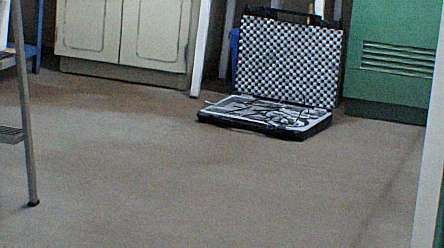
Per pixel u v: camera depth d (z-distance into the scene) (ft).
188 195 12.174
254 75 15.955
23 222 10.970
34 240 10.548
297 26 15.547
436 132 8.282
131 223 11.203
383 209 12.294
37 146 13.411
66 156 13.132
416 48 15.620
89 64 17.065
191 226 11.269
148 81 16.870
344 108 16.551
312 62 15.599
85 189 12.068
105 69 17.013
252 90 15.971
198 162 13.358
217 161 13.463
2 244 10.385
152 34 16.526
